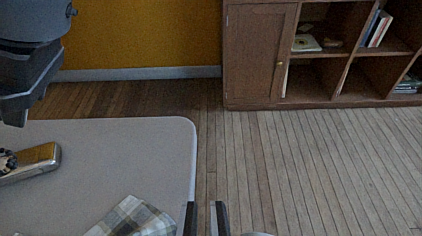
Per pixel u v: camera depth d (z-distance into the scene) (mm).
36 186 380
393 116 1636
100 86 1938
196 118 1665
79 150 428
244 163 1406
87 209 353
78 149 430
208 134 1564
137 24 1645
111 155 419
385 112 1664
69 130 462
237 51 1306
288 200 1243
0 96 219
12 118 277
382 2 1548
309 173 1349
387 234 1118
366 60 1766
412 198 1235
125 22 1633
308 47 1382
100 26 1651
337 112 1675
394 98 1601
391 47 1380
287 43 1268
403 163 1380
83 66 1891
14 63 213
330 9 1550
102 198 364
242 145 1497
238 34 1232
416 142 1480
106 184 380
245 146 1490
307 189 1283
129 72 1933
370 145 1472
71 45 1754
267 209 1213
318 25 1589
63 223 339
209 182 1326
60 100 1831
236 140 1525
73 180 386
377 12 1239
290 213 1196
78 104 1795
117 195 367
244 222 1171
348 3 1340
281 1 1099
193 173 396
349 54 1344
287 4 1118
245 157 1434
